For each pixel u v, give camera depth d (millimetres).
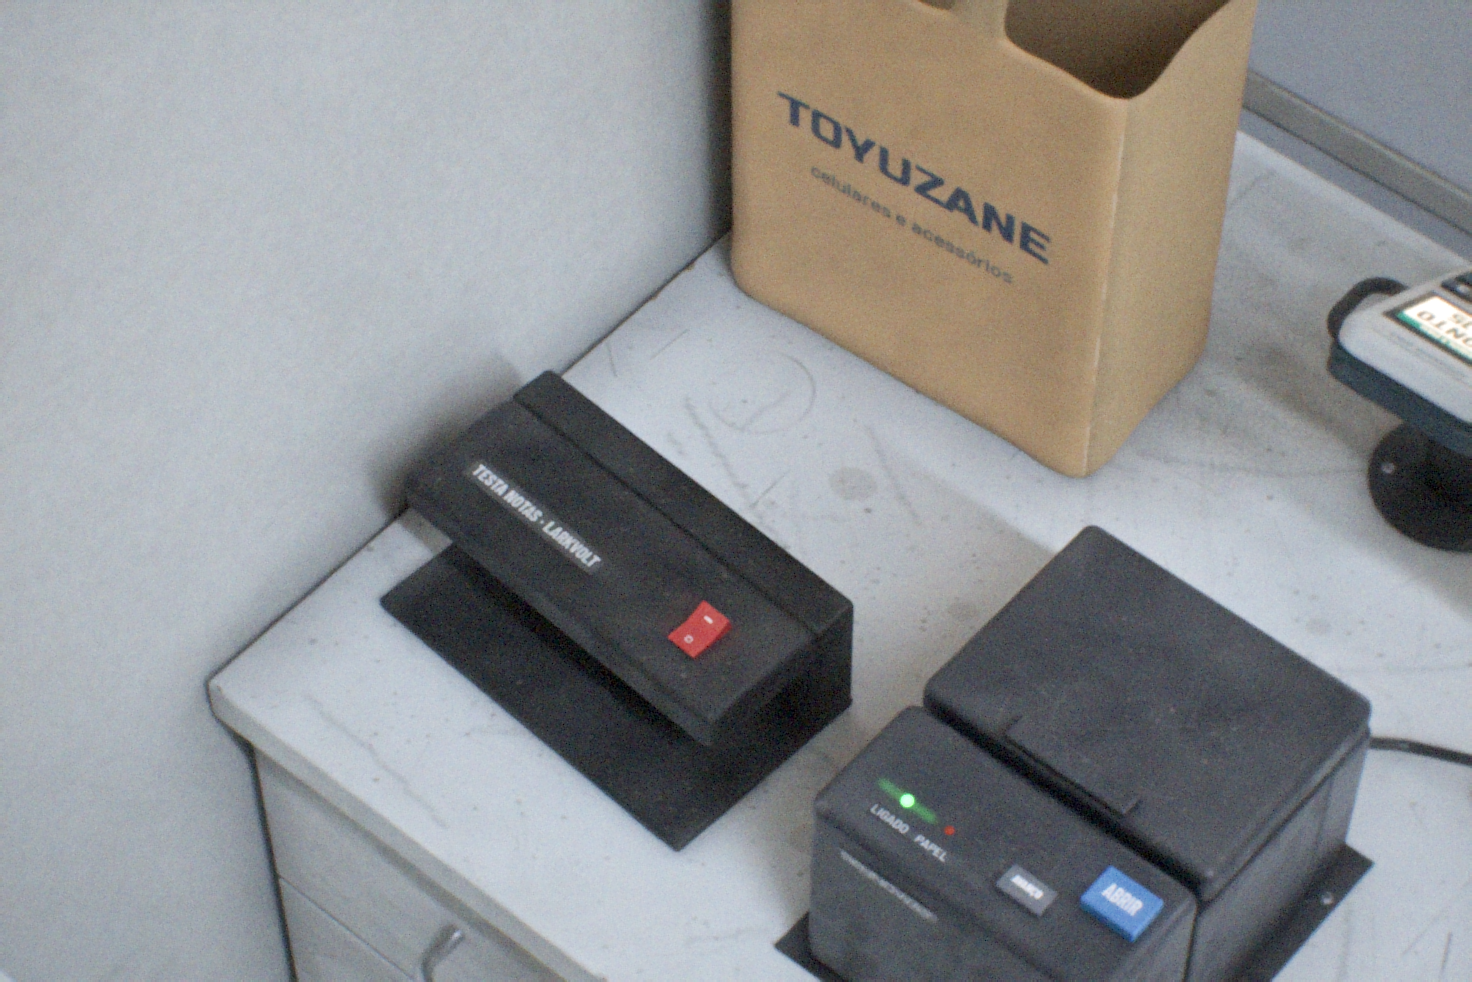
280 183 1446
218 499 1535
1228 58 1540
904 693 1598
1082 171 1515
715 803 1552
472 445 1582
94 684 1535
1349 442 1686
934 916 1407
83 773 1566
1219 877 1400
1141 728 1439
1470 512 1653
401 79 1476
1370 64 1897
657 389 1706
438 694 1597
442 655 1603
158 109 1356
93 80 1316
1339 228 1770
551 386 1605
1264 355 1719
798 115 1621
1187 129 1548
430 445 1655
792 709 1582
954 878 1397
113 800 1598
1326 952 1516
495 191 1582
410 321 1583
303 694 1597
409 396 1616
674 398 1703
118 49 1318
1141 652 1463
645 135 1661
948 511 1661
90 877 1618
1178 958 1414
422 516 1583
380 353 1577
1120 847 1406
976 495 1667
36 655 1488
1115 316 1584
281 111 1421
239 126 1403
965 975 1421
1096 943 1379
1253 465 1678
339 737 1583
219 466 1522
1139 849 1415
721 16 1658
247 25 1373
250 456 1537
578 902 1530
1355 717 1445
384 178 1505
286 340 1511
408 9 1453
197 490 1518
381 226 1523
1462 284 1605
